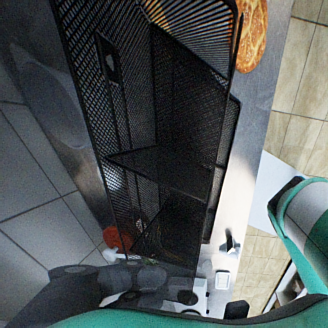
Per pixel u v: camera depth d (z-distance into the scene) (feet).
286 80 2.749
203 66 0.731
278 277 6.979
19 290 0.914
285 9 0.848
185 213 1.350
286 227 0.670
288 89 2.828
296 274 6.377
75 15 0.351
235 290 7.695
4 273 0.846
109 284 0.294
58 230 1.124
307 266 0.927
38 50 0.930
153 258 0.827
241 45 0.909
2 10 0.785
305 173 3.860
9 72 0.824
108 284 0.292
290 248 0.995
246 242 5.452
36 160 0.970
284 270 6.624
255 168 1.413
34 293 0.991
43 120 0.987
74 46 0.361
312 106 2.995
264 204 3.508
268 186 3.222
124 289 0.334
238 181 1.492
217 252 2.172
